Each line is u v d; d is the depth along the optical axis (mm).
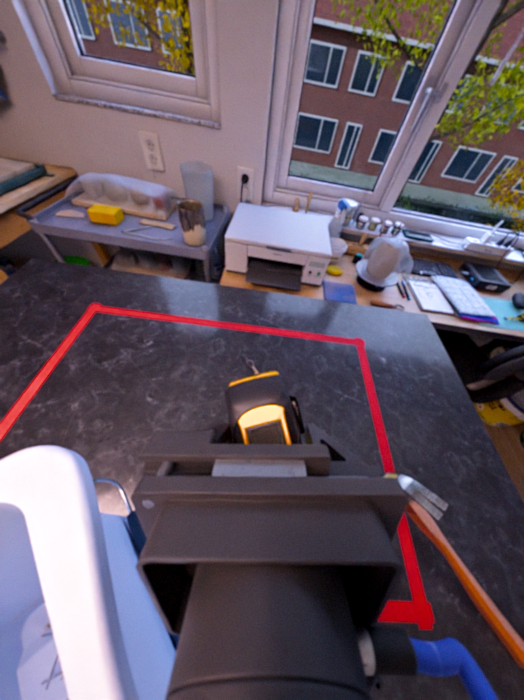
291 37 759
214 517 75
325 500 80
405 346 728
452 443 549
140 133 946
